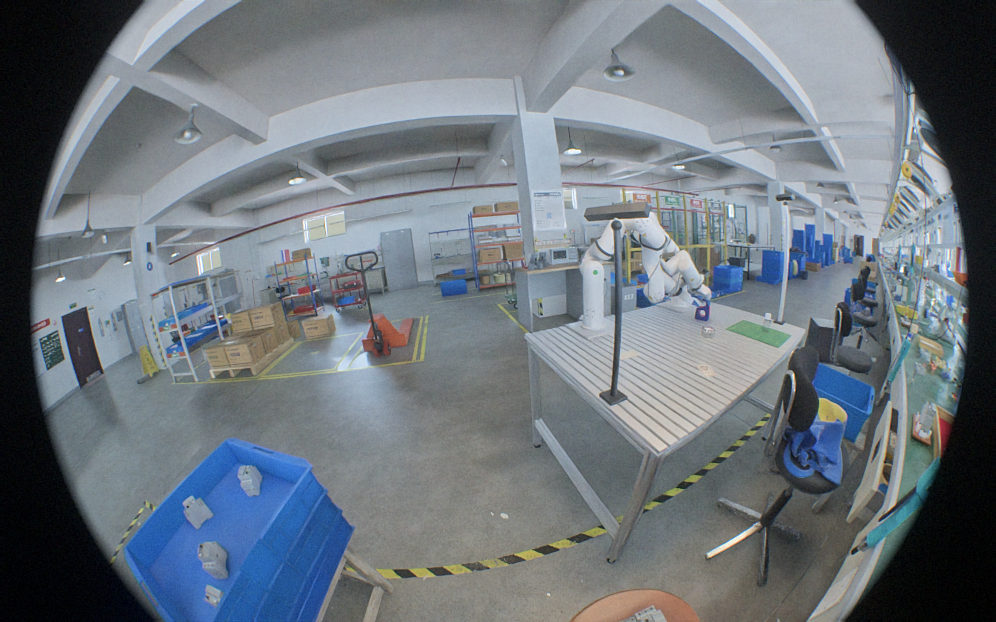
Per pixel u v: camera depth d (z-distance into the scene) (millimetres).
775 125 2357
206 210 3903
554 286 3696
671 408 589
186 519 195
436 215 7916
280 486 457
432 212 7868
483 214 5845
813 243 6628
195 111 996
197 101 900
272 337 3011
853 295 968
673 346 925
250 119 1898
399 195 7198
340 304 5591
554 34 1855
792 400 392
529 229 3639
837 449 259
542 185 3399
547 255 3630
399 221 7699
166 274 4980
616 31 1305
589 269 1120
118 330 2302
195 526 194
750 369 637
